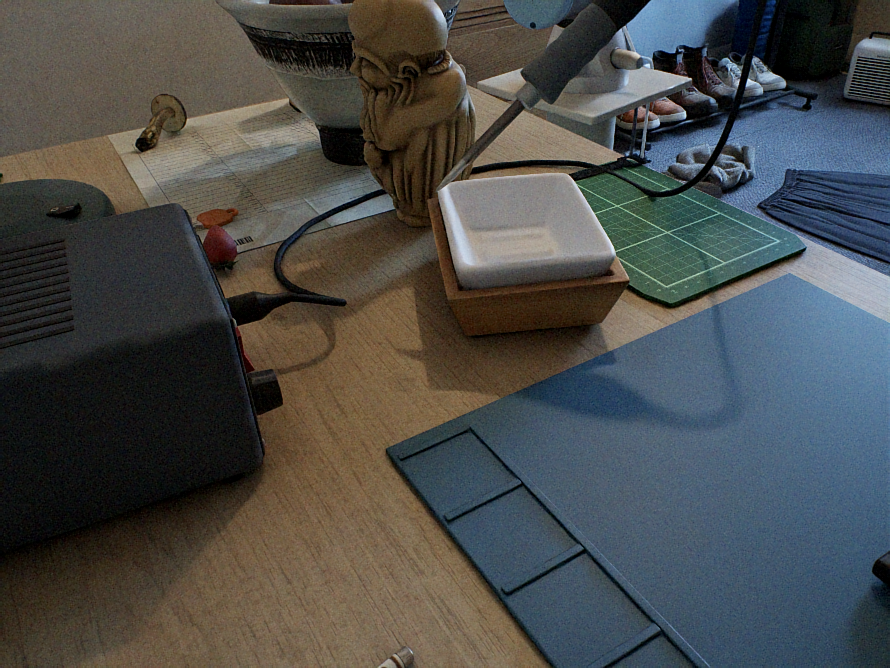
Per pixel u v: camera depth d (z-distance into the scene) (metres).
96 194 0.558
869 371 0.381
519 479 0.329
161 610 0.286
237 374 0.304
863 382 0.374
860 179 2.295
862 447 0.338
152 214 0.363
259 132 0.704
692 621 0.270
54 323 0.287
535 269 0.393
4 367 0.266
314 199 0.579
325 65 0.542
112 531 0.319
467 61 2.019
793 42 3.047
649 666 0.257
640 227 0.516
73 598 0.292
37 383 0.269
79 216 0.526
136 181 0.621
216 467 0.322
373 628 0.277
